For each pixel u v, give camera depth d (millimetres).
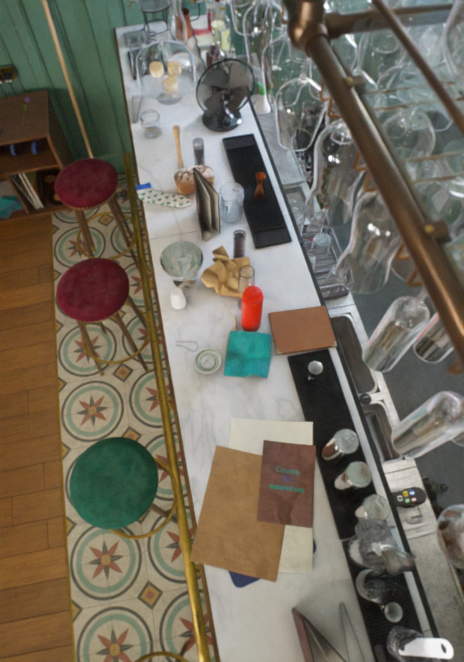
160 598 2159
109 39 2517
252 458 1413
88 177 2364
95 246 3105
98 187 2328
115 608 2144
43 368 2711
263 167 1959
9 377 2691
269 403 1492
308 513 1334
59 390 2646
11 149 2691
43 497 2381
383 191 429
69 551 2261
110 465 1702
